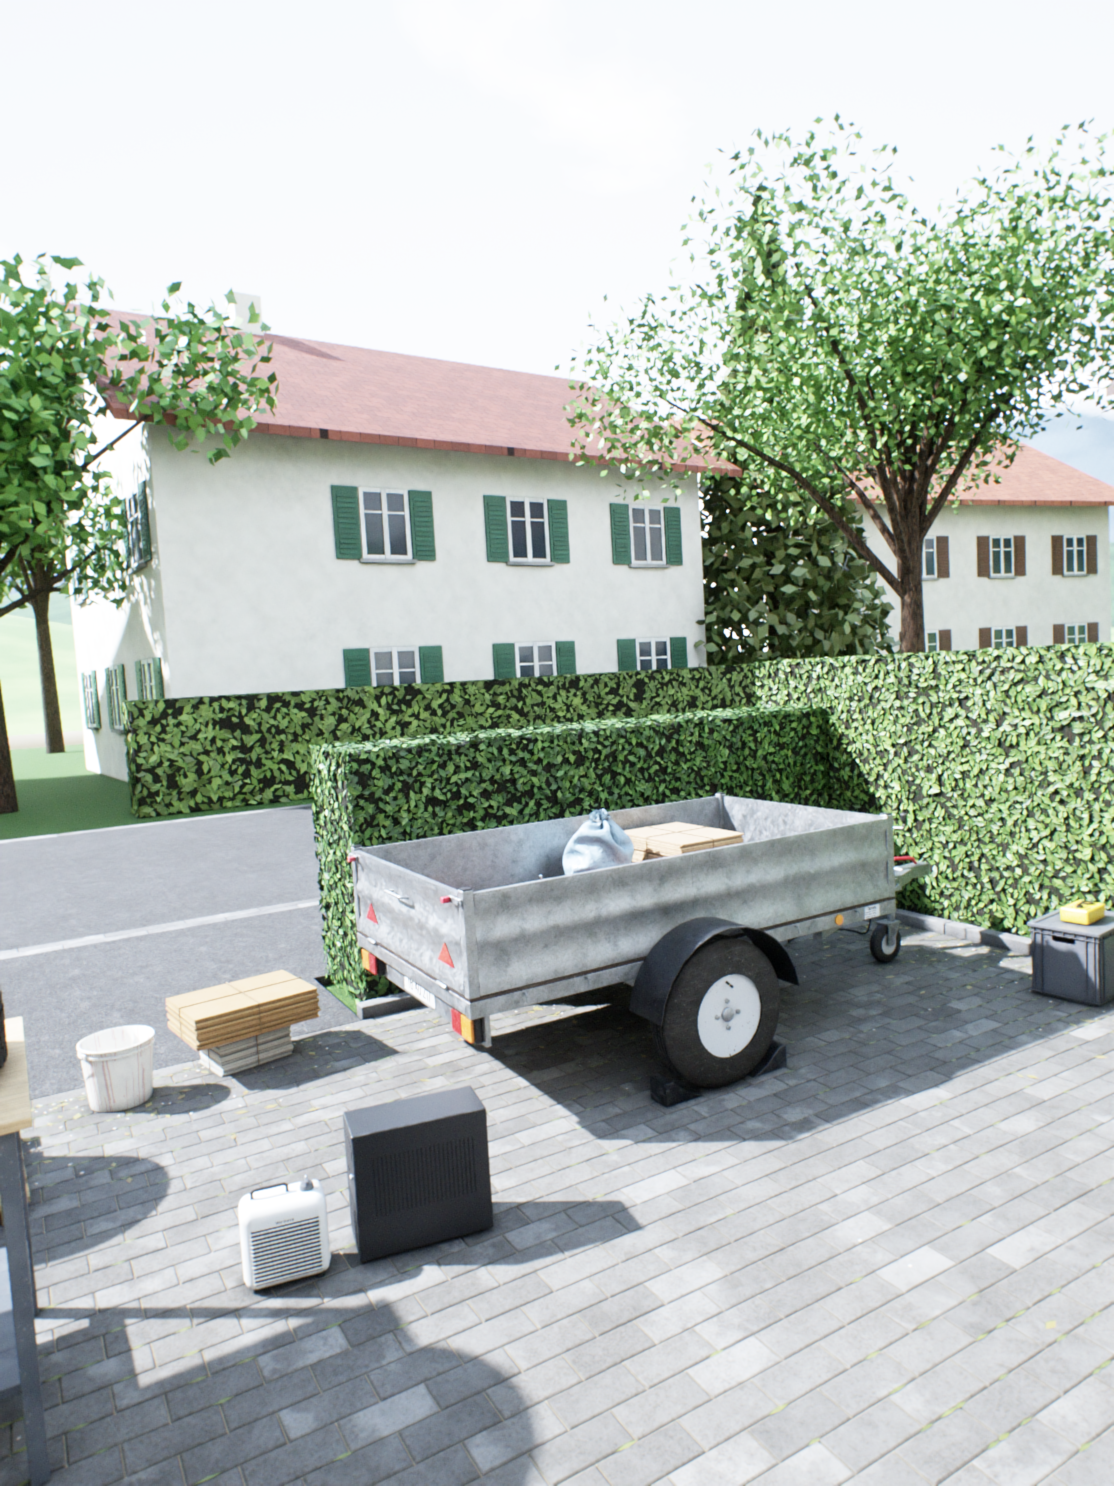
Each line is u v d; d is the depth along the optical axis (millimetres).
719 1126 3255
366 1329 2335
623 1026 4213
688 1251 2573
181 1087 3832
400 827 4664
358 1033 4312
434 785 4753
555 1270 2524
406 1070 3872
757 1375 2118
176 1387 2178
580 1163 3063
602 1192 2887
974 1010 4166
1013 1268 2426
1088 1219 2613
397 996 4601
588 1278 2486
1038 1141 3039
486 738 4878
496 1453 1941
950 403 9708
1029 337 9329
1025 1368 2088
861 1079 3554
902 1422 1961
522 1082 3695
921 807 5514
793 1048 3871
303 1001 4039
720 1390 2075
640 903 3515
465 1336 2290
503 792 4947
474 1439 1980
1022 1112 3241
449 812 4788
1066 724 4724
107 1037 3826
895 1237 2582
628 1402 2056
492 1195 2904
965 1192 2784
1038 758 4852
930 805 5437
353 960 4733
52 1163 3264
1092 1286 2341
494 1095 3596
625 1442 1950
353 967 4728
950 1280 2393
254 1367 2227
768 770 5863
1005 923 5094
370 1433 2012
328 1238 2559
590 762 5210
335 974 5043
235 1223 2833
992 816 5122
